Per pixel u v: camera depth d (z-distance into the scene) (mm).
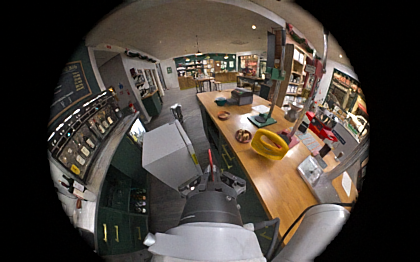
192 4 400
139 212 796
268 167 385
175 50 3848
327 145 266
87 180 321
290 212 205
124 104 2081
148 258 290
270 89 2093
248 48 4256
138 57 2084
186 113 2936
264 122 622
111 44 603
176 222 833
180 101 3993
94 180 364
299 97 1932
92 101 460
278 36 910
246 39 2567
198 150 1719
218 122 707
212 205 73
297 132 525
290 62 1113
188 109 3162
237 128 631
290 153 415
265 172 370
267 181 336
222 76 6131
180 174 884
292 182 297
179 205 1012
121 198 619
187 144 692
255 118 670
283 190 286
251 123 661
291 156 399
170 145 702
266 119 619
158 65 5630
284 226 172
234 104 910
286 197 259
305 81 225
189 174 979
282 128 584
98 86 700
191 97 4240
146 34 1139
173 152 653
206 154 1632
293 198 243
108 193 621
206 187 134
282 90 1721
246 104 929
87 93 487
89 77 437
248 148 491
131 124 1089
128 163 865
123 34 615
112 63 1104
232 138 562
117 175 717
